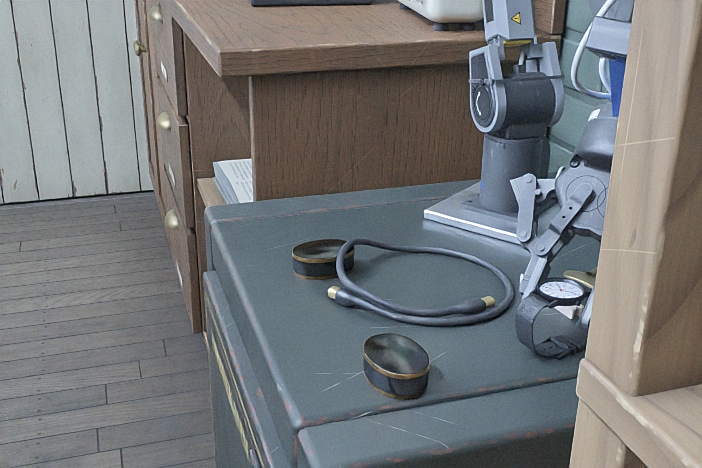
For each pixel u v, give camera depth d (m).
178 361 2.015
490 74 0.855
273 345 0.671
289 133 1.058
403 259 0.828
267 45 1.005
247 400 0.701
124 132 2.994
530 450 0.575
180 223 1.957
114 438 1.732
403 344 0.627
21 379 1.933
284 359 0.651
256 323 0.706
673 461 0.340
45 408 1.828
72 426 1.769
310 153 1.078
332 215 0.935
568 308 0.718
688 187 0.335
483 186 0.918
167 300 2.309
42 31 2.783
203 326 1.925
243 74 0.997
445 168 1.147
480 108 0.881
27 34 2.772
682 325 0.364
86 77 2.882
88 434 1.744
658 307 0.355
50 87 2.858
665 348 0.366
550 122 0.889
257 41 1.030
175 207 2.046
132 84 2.939
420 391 0.604
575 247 0.860
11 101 2.836
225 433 0.883
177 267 2.167
